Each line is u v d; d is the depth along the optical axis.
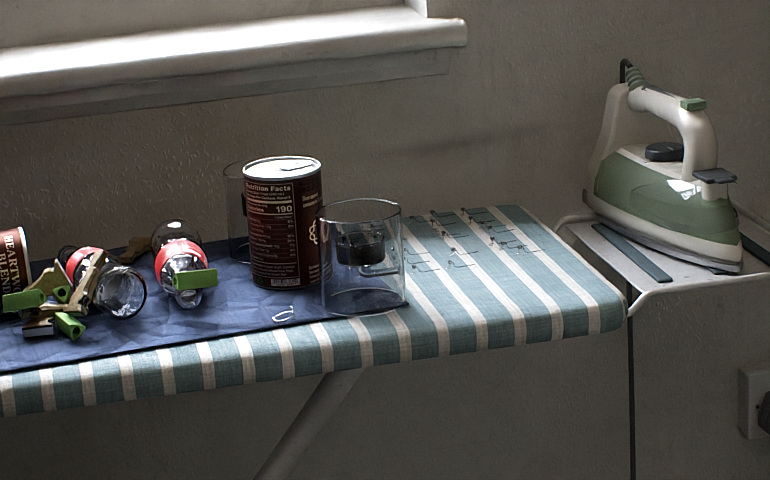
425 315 1.767
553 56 2.125
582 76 2.139
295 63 2.027
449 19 2.066
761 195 2.229
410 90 2.100
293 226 1.836
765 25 2.170
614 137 2.051
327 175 2.106
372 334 1.731
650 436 2.285
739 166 2.212
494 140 2.137
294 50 2.018
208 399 2.148
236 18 2.146
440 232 2.018
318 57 2.026
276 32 2.061
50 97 1.996
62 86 1.974
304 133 2.087
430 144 2.122
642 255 1.938
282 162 1.878
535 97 2.133
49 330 1.764
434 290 1.834
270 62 2.016
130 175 2.057
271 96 2.067
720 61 2.170
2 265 1.818
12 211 2.039
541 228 2.008
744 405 2.277
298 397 2.171
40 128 2.021
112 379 1.680
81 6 2.104
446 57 2.080
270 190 1.825
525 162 2.152
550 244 1.950
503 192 2.156
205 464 2.169
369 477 2.218
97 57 2.001
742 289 2.257
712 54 2.166
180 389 1.699
